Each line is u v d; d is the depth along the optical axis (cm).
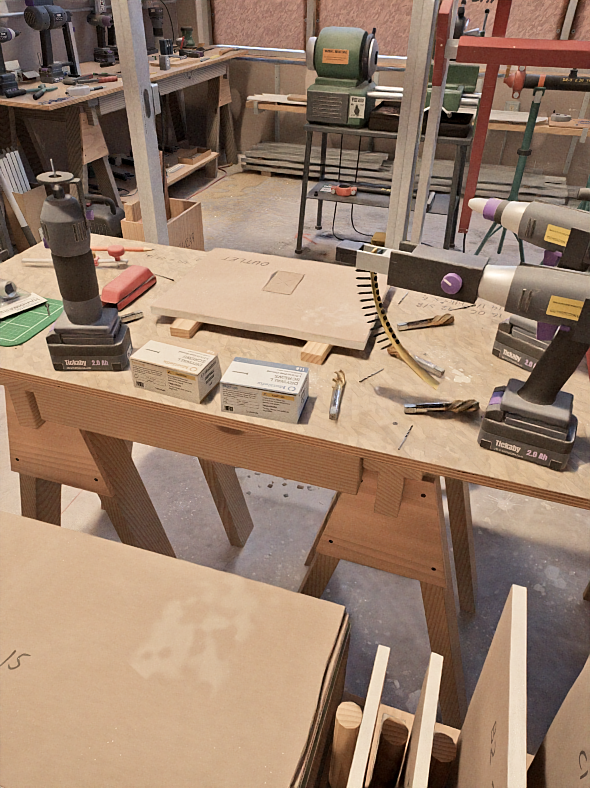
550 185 432.4
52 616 95.4
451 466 80.5
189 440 95.1
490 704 66.1
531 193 430.3
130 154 430.7
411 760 73.7
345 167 460.1
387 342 106.9
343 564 168.0
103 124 417.1
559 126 398.7
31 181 363.0
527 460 81.8
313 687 87.0
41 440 114.6
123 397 92.5
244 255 128.5
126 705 84.4
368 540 101.9
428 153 201.5
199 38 485.2
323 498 188.1
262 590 100.0
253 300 111.4
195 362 90.0
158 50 442.8
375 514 97.9
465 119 317.7
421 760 66.6
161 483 192.4
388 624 153.1
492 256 351.6
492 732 61.8
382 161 458.4
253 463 93.5
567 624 154.7
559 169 454.6
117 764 78.4
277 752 79.9
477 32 294.7
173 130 506.1
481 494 191.8
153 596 98.7
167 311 108.4
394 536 99.4
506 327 100.2
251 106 451.6
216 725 82.4
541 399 78.1
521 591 66.5
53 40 359.2
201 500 186.7
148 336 106.6
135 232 273.1
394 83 456.6
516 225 92.9
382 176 446.4
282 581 162.9
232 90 496.2
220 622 95.1
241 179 463.8
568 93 427.0
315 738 85.9
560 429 77.3
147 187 241.1
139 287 118.6
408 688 139.9
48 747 79.9
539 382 77.1
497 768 56.0
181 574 102.3
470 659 146.1
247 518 174.5
